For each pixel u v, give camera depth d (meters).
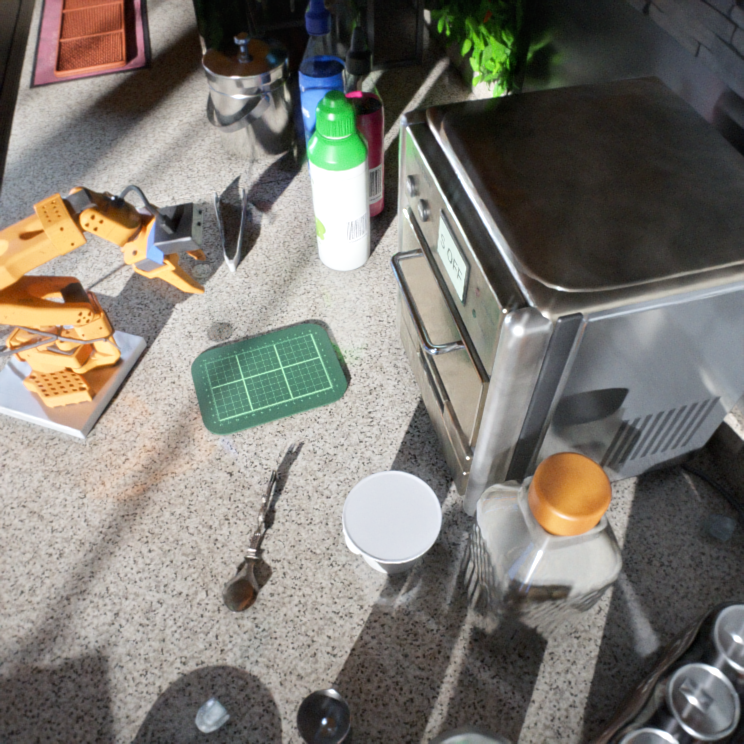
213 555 0.674
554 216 0.480
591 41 0.809
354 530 0.612
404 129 0.590
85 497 0.716
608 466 0.655
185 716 0.581
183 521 0.698
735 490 0.704
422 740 0.568
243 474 0.731
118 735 0.572
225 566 0.667
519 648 0.614
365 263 0.932
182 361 0.830
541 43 0.935
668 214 0.480
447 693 0.591
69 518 0.701
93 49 1.324
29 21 3.470
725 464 0.712
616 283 0.444
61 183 1.060
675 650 0.542
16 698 0.590
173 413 0.782
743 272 0.457
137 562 0.670
